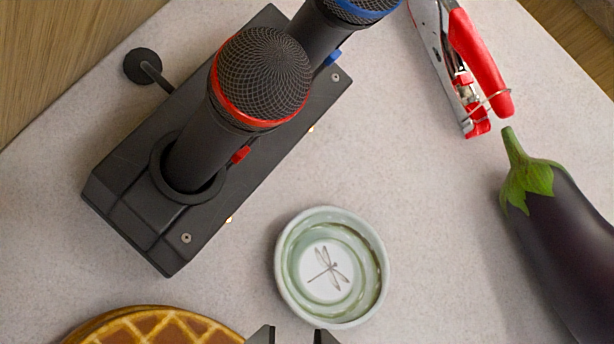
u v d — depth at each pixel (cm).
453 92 74.1
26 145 59.5
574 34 97.2
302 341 63.1
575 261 66.3
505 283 71.6
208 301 61.3
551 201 68.0
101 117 62.3
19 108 54.5
